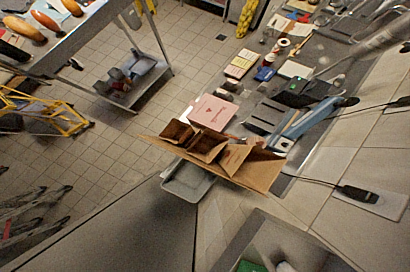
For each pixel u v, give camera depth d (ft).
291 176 1.154
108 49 5.084
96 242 1.198
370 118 0.967
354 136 0.973
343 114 1.143
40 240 3.949
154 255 1.323
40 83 4.822
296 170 1.154
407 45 0.715
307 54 1.642
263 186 0.727
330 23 1.672
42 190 4.202
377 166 0.734
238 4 4.349
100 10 1.833
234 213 1.557
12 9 1.731
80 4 1.799
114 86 3.658
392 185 0.634
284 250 0.647
